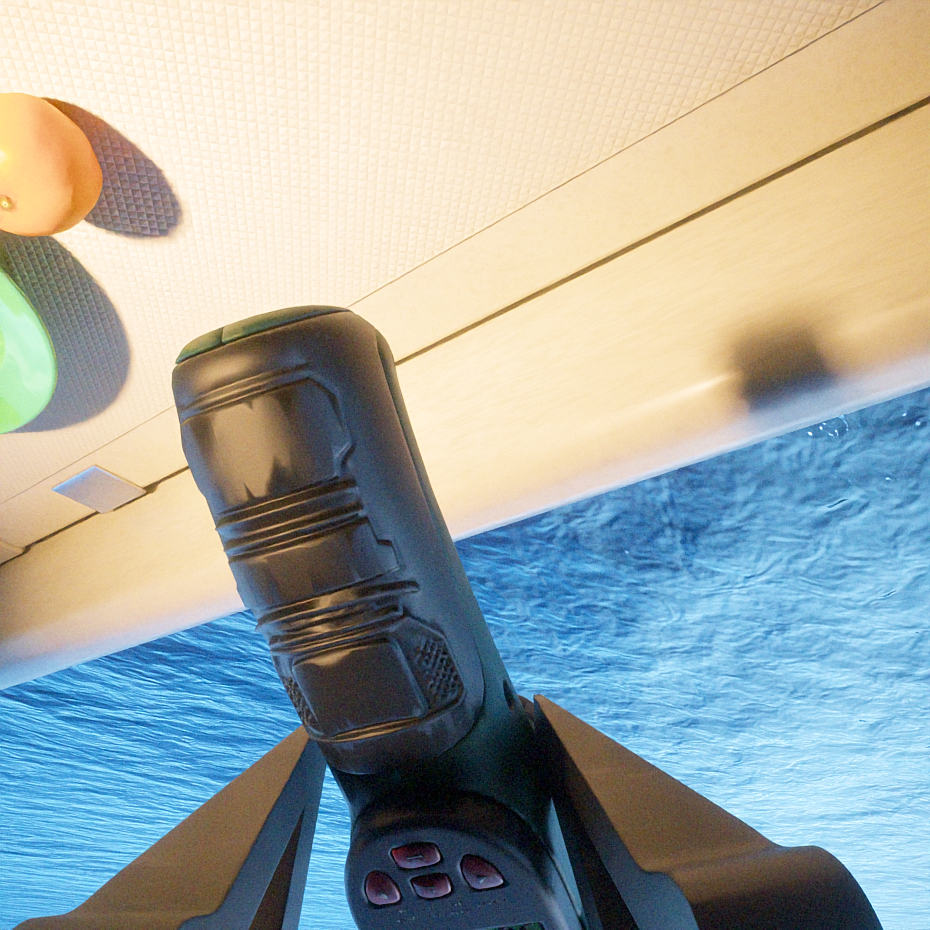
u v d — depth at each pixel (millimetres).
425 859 125
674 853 100
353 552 114
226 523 117
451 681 125
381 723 124
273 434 112
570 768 128
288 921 123
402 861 126
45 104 317
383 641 118
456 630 127
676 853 100
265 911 122
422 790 128
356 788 132
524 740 141
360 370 120
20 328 405
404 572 120
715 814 108
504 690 145
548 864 131
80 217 336
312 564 114
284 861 128
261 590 118
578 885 130
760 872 86
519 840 127
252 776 128
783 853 90
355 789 132
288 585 116
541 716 147
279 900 123
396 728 123
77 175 321
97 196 339
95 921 87
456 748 127
